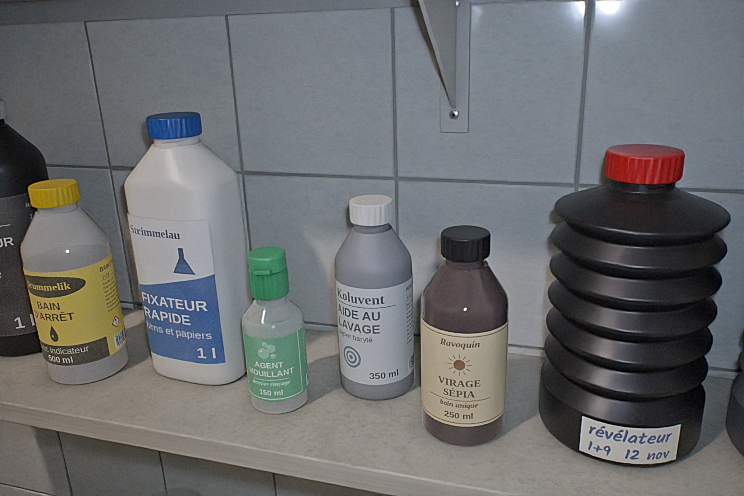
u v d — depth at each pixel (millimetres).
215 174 508
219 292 525
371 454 457
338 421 496
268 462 469
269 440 477
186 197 495
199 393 541
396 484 439
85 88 639
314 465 457
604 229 390
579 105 504
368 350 504
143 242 524
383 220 486
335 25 542
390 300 492
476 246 424
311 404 520
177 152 501
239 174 619
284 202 613
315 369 572
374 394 518
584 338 427
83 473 837
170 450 497
